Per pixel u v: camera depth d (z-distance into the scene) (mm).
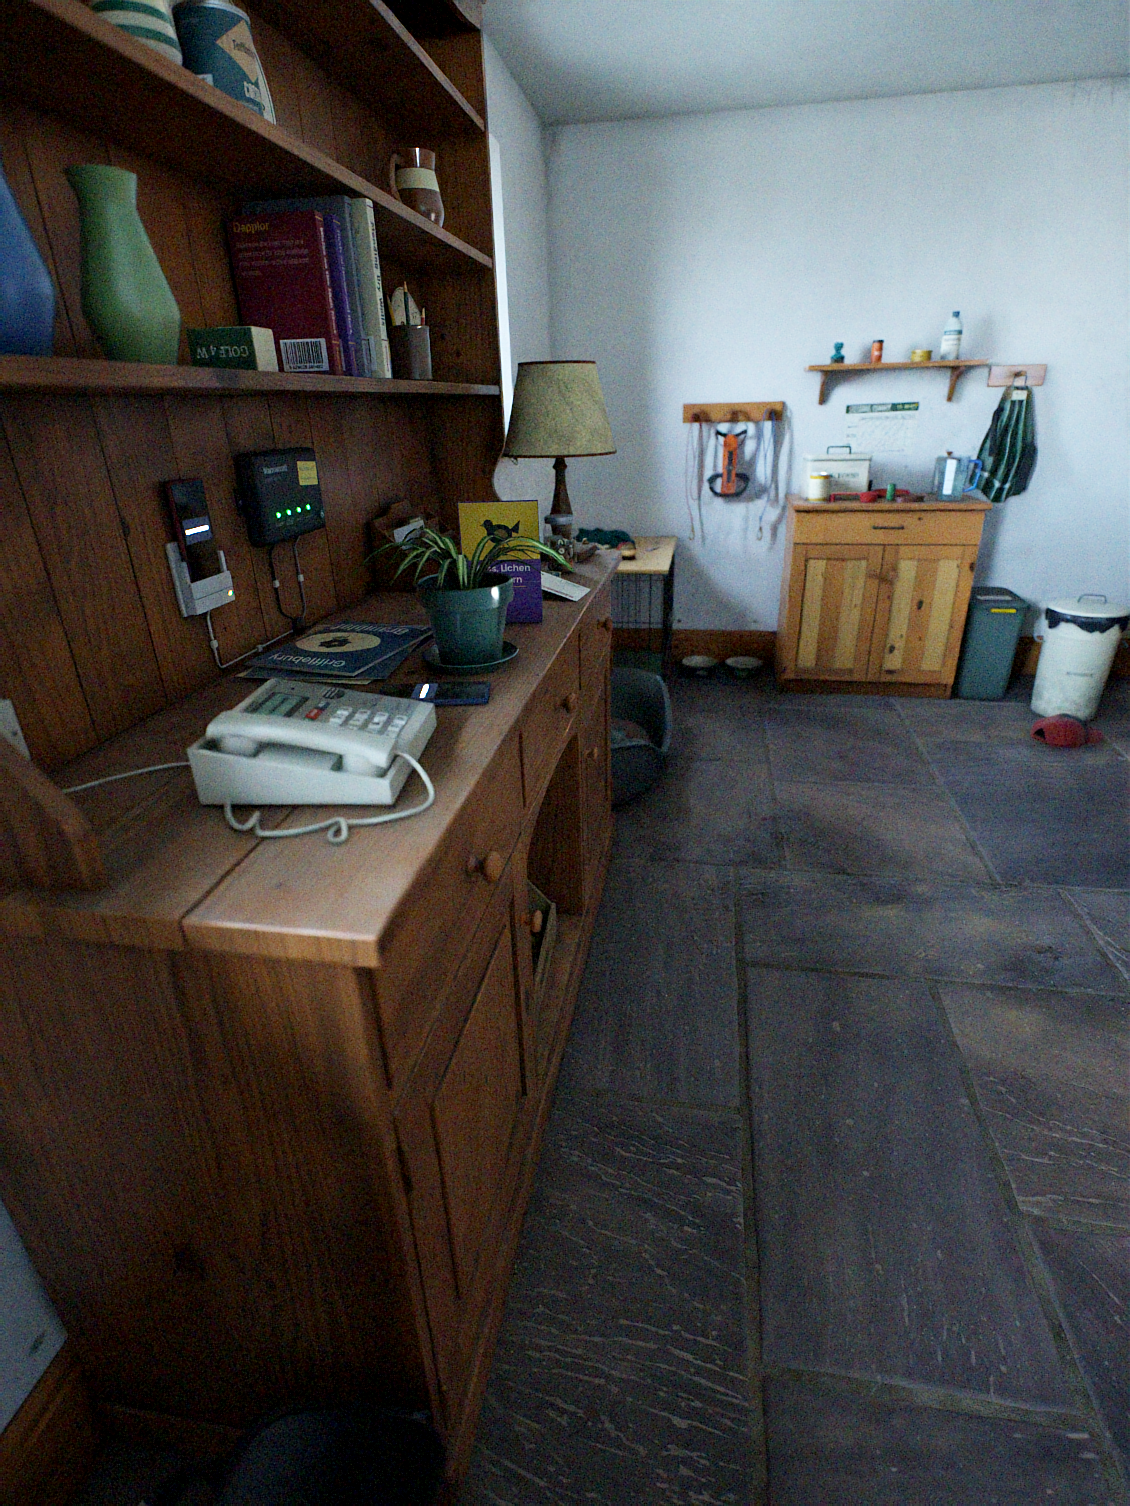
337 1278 776
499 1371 1066
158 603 995
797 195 3045
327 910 597
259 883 634
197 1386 920
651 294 3268
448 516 2014
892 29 2344
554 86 2697
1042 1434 988
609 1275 1180
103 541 900
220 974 624
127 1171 761
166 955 626
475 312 1805
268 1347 855
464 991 892
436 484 1973
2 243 595
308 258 1077
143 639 972
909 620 3242
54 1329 931
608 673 2089
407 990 703
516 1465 972
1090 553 3393
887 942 1883
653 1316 1126
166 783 810
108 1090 712
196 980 632
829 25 2308
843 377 3275
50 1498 912
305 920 586
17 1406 884
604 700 2056
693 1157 1361
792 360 3281
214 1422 951
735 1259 1198
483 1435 1001
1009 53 2533
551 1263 1198
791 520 3298
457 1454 917
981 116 2856
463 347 1841
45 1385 910
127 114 799
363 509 1567
